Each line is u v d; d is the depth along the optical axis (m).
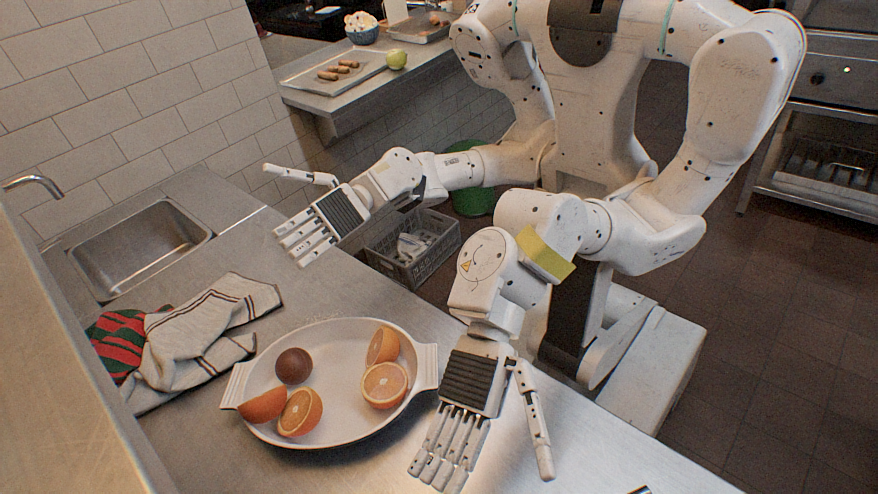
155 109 1.375
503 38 0.793
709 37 0.567
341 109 1.529
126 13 1.238
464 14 0.818
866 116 1.674
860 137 2.247
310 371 0.777
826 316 1.753
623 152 0.823
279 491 0.660
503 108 2.784
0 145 1.136
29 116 1.160
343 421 0.725
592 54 0.677
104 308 1.023
